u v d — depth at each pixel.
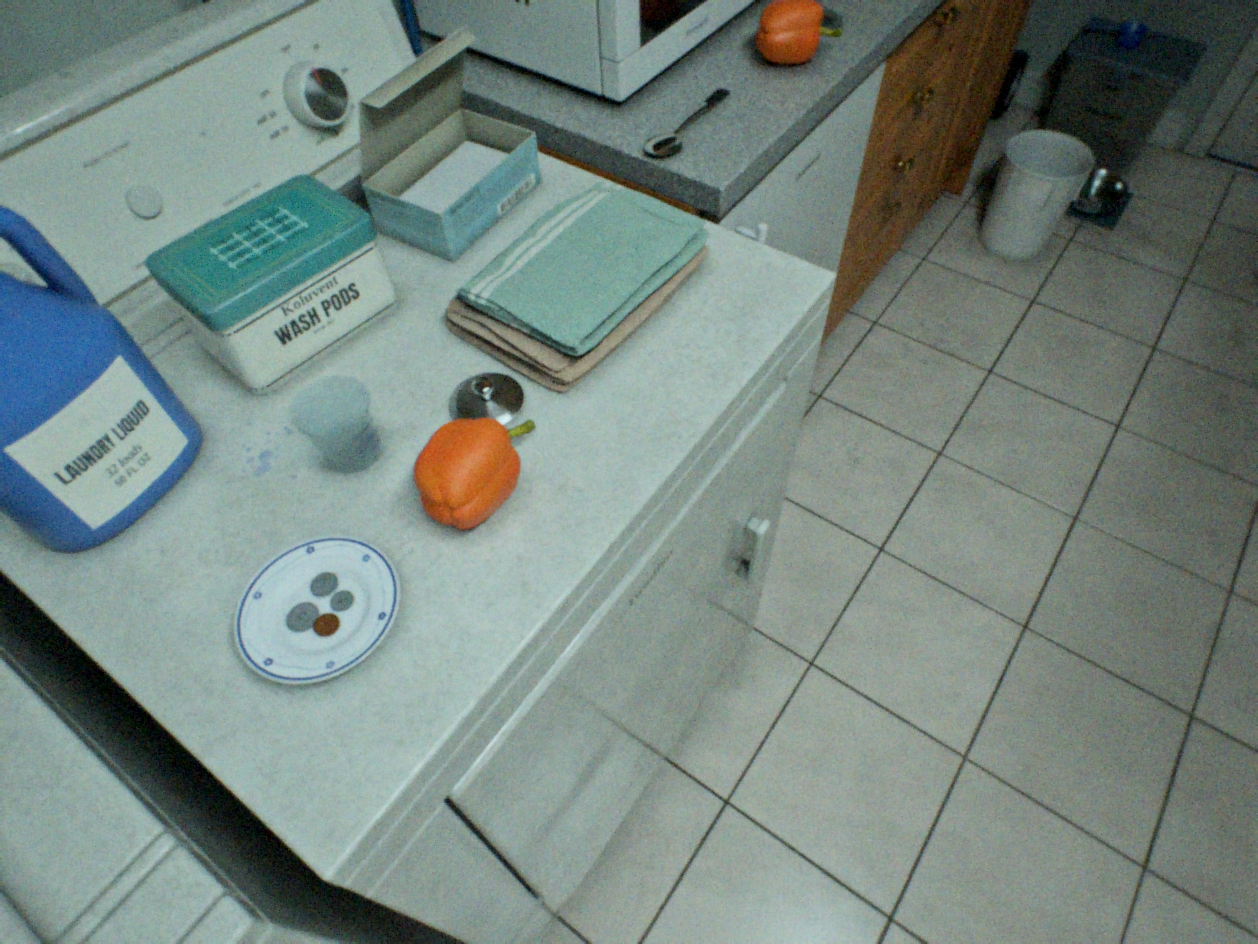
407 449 0.676
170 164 0.780
